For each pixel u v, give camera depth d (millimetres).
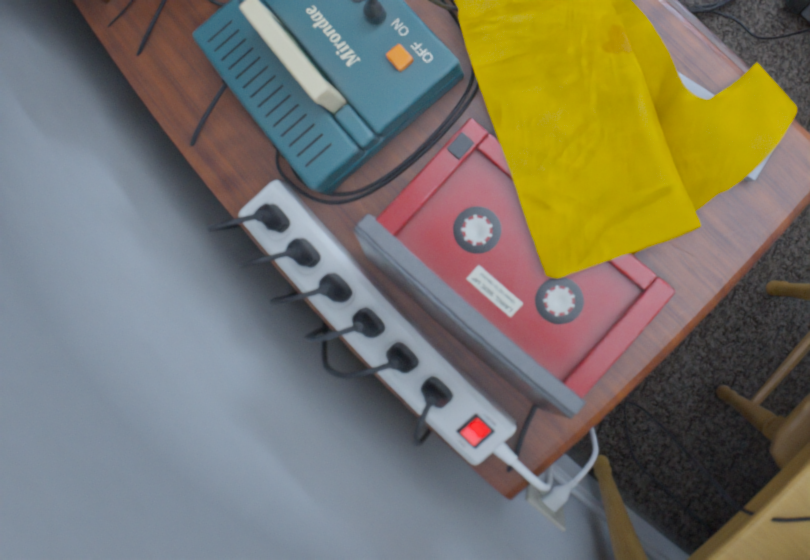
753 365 1321
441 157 665
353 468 582
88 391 354
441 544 571
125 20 739
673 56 742
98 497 280
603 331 639
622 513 928
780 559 566
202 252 725
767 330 1340
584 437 1278
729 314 1348
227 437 454
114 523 273
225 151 704
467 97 726
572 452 1269
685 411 1295
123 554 259
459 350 658
